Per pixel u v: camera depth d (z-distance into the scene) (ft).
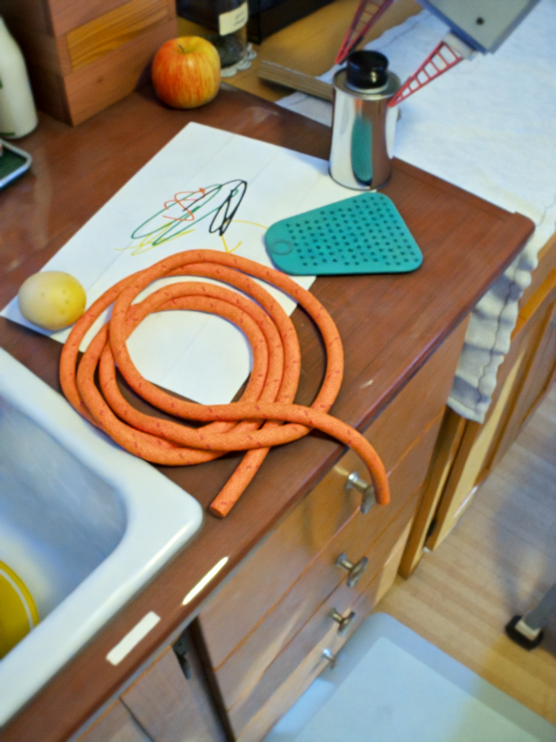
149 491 1.652
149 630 1.493
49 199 2.306
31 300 1.870
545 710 4.139
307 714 4.154
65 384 1.813
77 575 2.201
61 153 2.453
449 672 4.290
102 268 2.111
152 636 1.490
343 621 3.245
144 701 1.933
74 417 1.770
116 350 1.856
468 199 2.291
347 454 2.206
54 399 1.802
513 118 2.765
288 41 3.149
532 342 3.592
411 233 2.194
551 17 3.339
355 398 1.841
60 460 1.830
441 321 1.991
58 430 1.753
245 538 1.625
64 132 2.529
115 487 1.681
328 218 2.196
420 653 4.368
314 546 2.457
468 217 2.239
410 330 1.969
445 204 2.275
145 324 1.983
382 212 2.215
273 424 1.750
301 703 4.208
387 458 2.620
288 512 1.709
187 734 2.491
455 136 2.686
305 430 1.745
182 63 2.436
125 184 2.341
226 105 2.606
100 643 1.474
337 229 2.167
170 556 1.584
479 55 3.057
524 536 4.852
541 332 3.594
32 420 1.799
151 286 2.066
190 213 2.247
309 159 2.404
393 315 2.001
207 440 1.679
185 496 1.647
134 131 2.518
